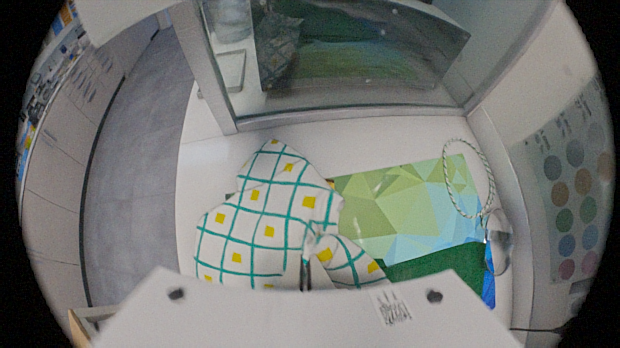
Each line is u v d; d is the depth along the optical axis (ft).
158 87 4.683
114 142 3.690
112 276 2.221
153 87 4.680
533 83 0.469
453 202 0.803
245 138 0.844
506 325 0.469
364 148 0.886
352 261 0.418
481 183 0.894
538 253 0.481
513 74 0.601
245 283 0.537
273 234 0.547
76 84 1.874
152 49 5.803
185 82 4.810
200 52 0.416
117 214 2.937
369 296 0.165
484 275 0.615
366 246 0.702
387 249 0.702
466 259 0.682
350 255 0.417
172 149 3.858
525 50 0.421
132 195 3.234
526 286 0.478
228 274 0.527
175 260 2.890
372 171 0.837
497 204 0.848
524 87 0.550
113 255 2.476
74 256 1.521
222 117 0.716
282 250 0.562
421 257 0.683
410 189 0.820
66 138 1.831
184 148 0.791
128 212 3.041
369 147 0.891
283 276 0.280
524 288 0.490
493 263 0.685
